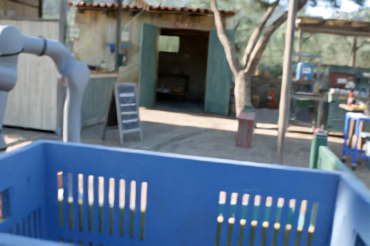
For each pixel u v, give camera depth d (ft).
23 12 27.033
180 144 19.971
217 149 19.495
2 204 1.882
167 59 46.265
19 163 1.940
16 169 1.910
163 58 46.340
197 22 34.785
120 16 27.171
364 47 67.504
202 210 2.098
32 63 19.542
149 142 19.837
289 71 14.414
